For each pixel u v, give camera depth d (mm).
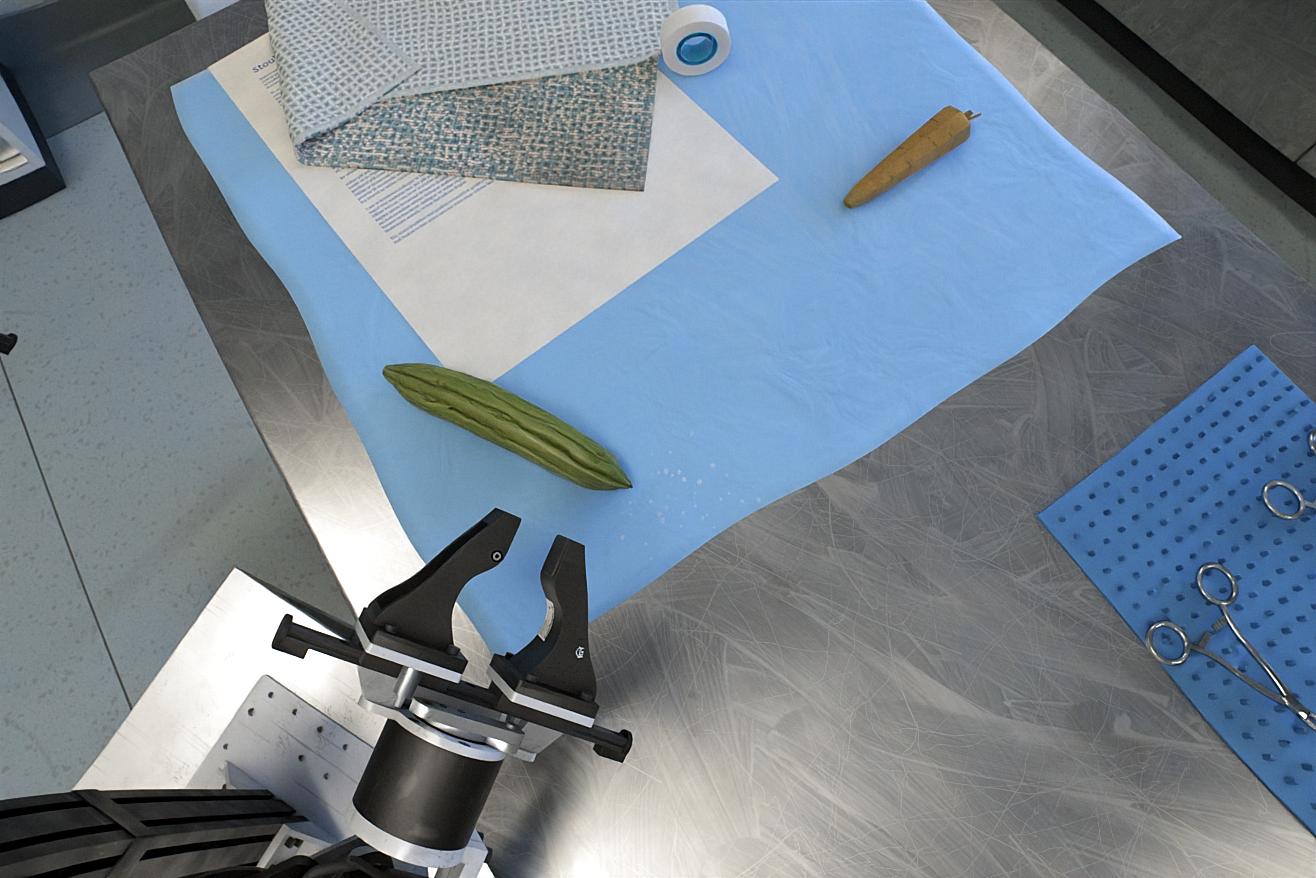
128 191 1810
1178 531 550
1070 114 696
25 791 1331
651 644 532
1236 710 504
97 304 1696
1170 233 647
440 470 581
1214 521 552
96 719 1372
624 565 552
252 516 1510
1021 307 623
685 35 676
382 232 659
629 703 519
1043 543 553
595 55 721
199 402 1602
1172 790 490
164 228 668
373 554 559
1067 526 554
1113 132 688
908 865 479
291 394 606
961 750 504
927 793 495
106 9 1978
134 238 1759
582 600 403
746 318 624
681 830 490
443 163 681
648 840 488
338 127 699
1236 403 585
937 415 590
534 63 718
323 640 360
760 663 526
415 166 681
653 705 518
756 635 533
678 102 706
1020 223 652
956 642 529
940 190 666
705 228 655
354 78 710
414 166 681
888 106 701
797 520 562
